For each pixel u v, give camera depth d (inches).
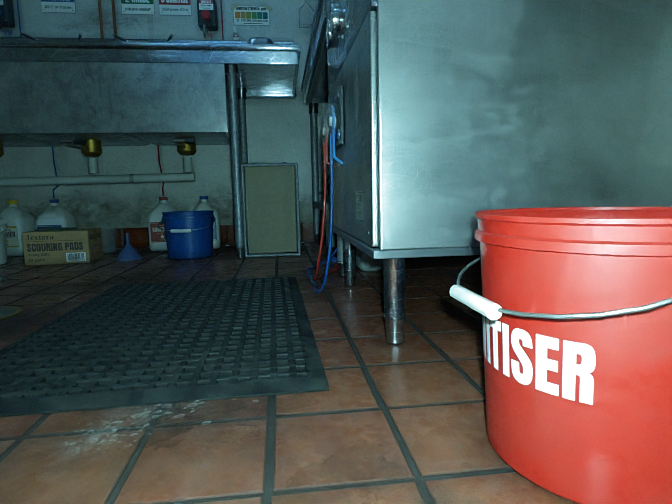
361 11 31.73
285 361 29.32
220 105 76.70
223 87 76.42
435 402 23.90
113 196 101.28
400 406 23.63
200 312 42.26
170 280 61.36
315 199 102.53
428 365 29.03
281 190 82.24
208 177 103.24
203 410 23.60
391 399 24.34
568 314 13.84
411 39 29.26
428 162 30.36
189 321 38.95
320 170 106.08
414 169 30.30
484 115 30.43
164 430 21.66
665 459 14.50
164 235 95.42
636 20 30.92
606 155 31.82
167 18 98.27
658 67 31.51
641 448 14.59
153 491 17.16
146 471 18.43
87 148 83.21
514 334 16.80
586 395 15.01
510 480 17.31
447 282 55.60
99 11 95.61
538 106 30.81
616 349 14.35
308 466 18.51
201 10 96.09
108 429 22.00
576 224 14.29
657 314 13.79
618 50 31.02
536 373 16.13
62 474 18.36
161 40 96.76
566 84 30.86
